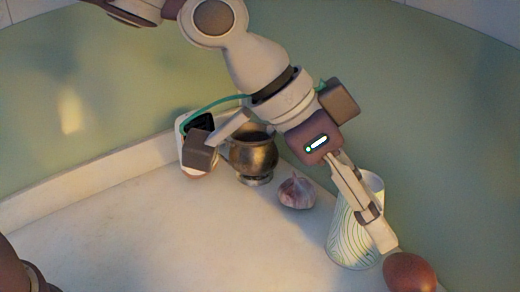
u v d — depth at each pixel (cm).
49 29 50.0
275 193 64.3
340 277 51.4
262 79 23.2
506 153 30.5
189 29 21.3
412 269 43.2
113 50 56.8
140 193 69.0
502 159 31.3
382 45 38.4
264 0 51.6
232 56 22.4
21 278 33.4
